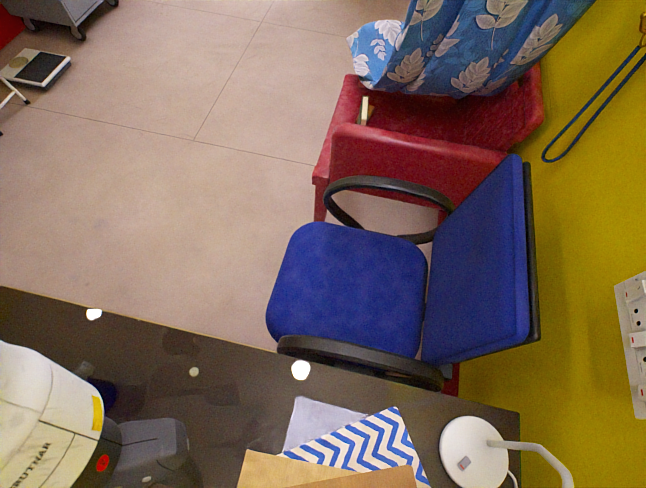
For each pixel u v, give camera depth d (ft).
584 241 2.331
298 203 5.750
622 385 1.777
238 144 6.291
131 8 8.089
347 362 3.231
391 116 4.879
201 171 5.968
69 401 0.651
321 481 1.878
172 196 5.703
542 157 2.830
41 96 6.632
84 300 4.832
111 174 5.854
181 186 5.804
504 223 2.219
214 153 6.168
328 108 6.830
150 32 7.700
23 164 5.869
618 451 1.713
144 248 5.243
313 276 3.467
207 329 4.722
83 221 5.412
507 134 3.460
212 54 7.442
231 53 7.486
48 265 5.048
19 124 6.279
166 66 7.195
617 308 1.747
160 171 5.929
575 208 2.514
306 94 6.989
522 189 2.297
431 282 3.106
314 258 3.567
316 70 7.350
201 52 7.457
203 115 6.589
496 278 2.110
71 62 7.121
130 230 5.375
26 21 7.289
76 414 0.657
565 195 2.678
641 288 1.594
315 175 4.293
